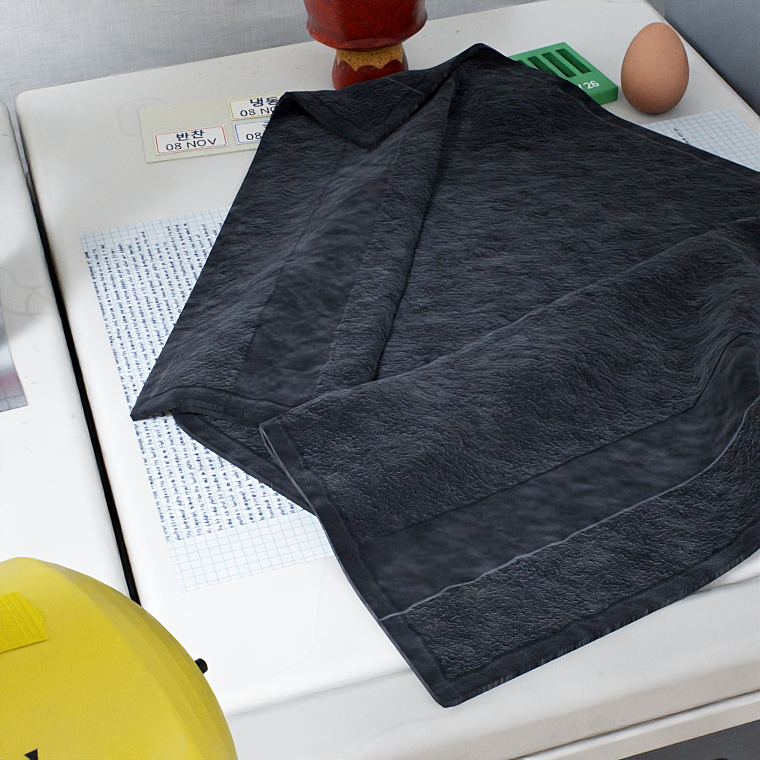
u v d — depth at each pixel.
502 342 0.804
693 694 0.674
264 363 0.800
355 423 0.752
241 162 0.975
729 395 0.758
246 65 1.069
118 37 1.144
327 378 0.792
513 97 0.992
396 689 0.657
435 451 0.743
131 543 0.731
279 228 0.909
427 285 0.864
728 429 0.749
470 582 0.696
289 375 0.795
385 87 0.994
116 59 1.154
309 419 0.751
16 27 1.116
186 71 1.065
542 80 1.005
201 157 0.981
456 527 0.721
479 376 0.785
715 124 0.991
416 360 0.815
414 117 0.983
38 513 0.743
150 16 1.141
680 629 0.677
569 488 0.739
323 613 0.690
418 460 0.736
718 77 1.039
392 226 0.892
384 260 0.868
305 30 1.186
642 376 0.794
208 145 0.987
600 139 0.974
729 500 0.722
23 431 0.788
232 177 0.962
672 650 0.668
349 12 0.967
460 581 0.696
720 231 0.873
